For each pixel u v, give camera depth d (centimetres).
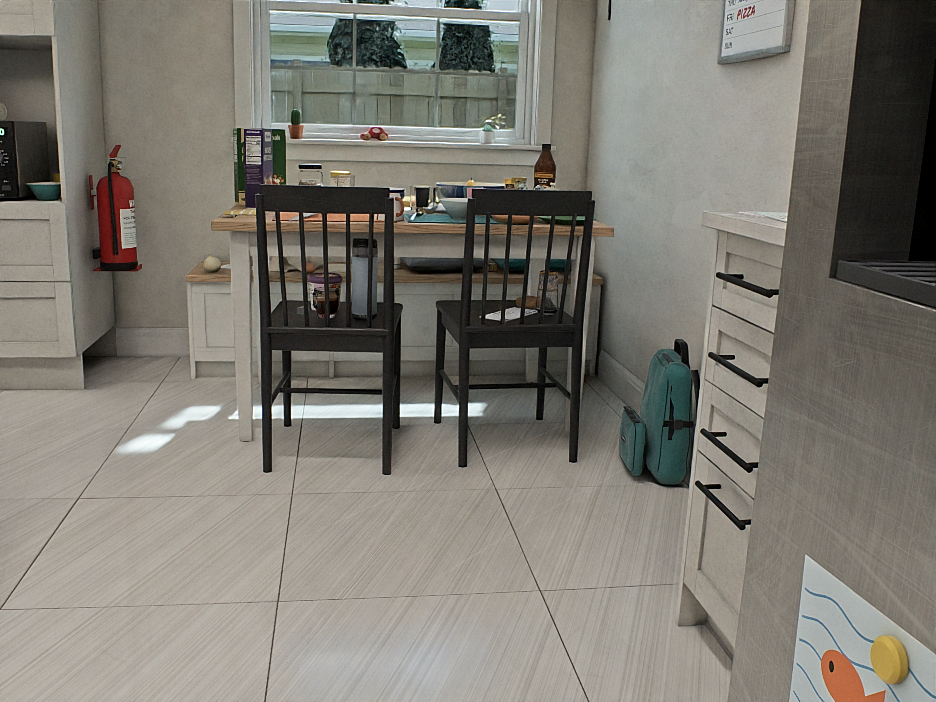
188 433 296.5
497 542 223.6
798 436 65.9
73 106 326.8
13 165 316.5
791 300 66.9
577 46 389.8
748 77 241.5
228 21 367.0
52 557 207.0
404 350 370.3
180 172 379.1
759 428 149.6
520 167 399.5
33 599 187.8
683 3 287.2
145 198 379.7
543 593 198.8
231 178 382.8
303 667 167.7
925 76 59.1
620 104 354.3
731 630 160.1
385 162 390.5
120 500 240.9
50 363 337.6
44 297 325.1
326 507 241.3
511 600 195.2
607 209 372.9
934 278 53.5
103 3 358.3
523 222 282.8
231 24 367.5
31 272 322.2
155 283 389.1
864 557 57.3
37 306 326.2
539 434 307.3
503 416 326.2
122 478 256.0
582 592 199.7
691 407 258.5
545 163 324.2
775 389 69.5
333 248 278.2
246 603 190.0
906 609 52.8
